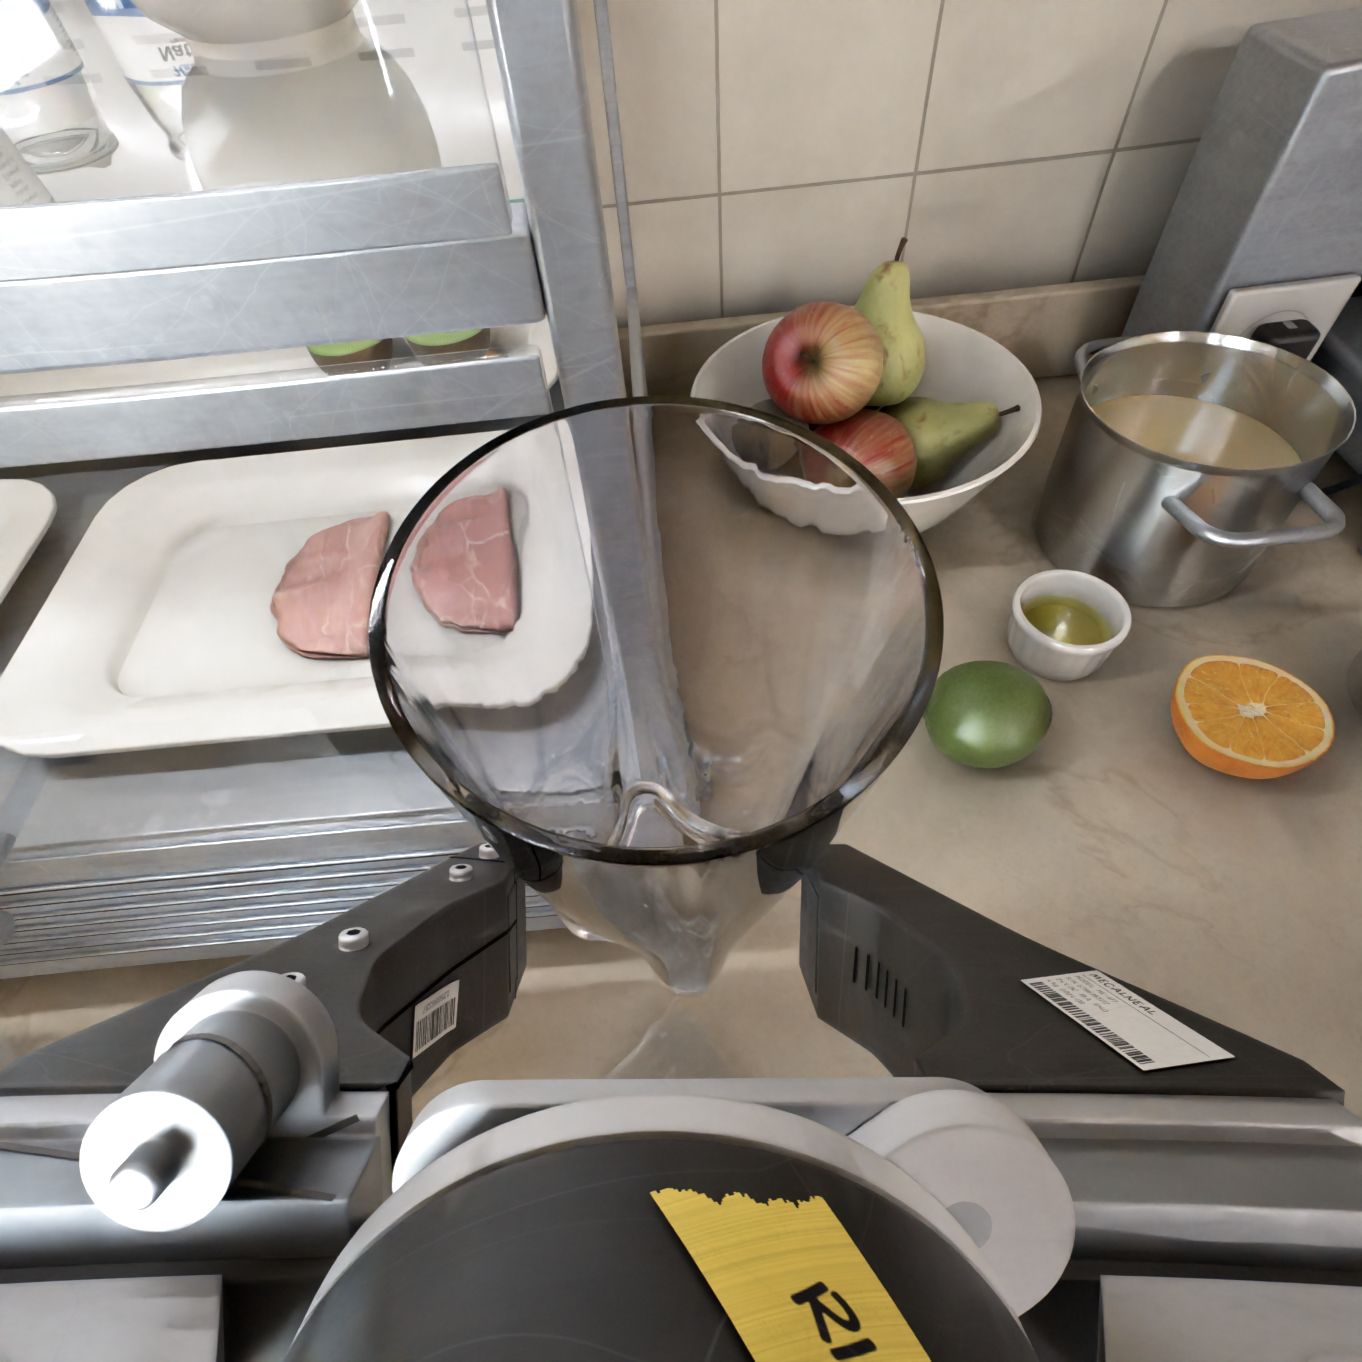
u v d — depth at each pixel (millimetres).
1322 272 565
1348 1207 72
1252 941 417
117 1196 63
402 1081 85
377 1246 53
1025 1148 59
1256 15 563
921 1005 119
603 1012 417
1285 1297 69
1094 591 527
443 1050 130
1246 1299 69
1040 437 682
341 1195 72
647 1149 52
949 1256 52
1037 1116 80
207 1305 67
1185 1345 64
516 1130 56
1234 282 566
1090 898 436
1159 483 488
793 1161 53
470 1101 63
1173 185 642
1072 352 714
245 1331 70
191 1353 63
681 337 681
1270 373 539
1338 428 493
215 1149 66
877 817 475
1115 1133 80
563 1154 52
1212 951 415
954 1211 59
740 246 656
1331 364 618
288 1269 71
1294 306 573
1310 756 438
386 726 338
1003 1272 60
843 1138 57
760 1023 409
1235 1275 71
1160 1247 72
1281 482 472
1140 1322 66
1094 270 690
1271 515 495
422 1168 63
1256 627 542
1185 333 551
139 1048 89
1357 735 486
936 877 450
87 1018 435
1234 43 574
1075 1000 100
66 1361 63
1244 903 429
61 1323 66
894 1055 126
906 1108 61
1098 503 526
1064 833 460
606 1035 410
